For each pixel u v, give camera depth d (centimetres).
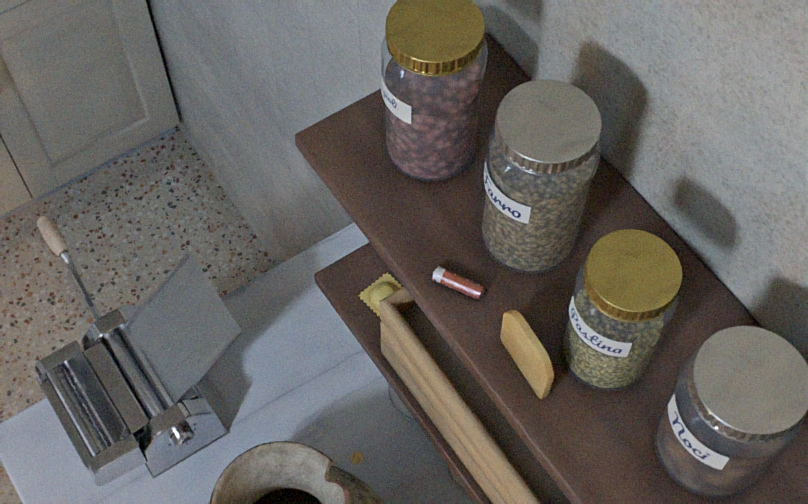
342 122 116.1
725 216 100.7
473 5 100.1
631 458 97.7
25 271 289.2
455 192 111.6
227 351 182.5
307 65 183.7
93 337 169.9
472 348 103.1
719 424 85.2
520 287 106.2
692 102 96.3
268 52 199.3
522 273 107.0
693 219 105.6
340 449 174.0
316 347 182.8
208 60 241.7
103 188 301.9
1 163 272.0
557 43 110.9
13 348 278.2
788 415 84.7
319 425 176.0
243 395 178.6
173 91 292.7
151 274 288.5
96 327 169.9
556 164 91.9
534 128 93.3
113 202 299.6
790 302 98.7
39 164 280.0
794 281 96.6
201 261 290.3
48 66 257.6
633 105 104.6
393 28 98.8
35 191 286.6
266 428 175.8
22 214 297.9
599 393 100.8
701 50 91.6
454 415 120.6
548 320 104.5
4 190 279.6
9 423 176.6
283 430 175.6
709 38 89.9
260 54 204.4
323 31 168.6
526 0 111.9
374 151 114.2
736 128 92.8
